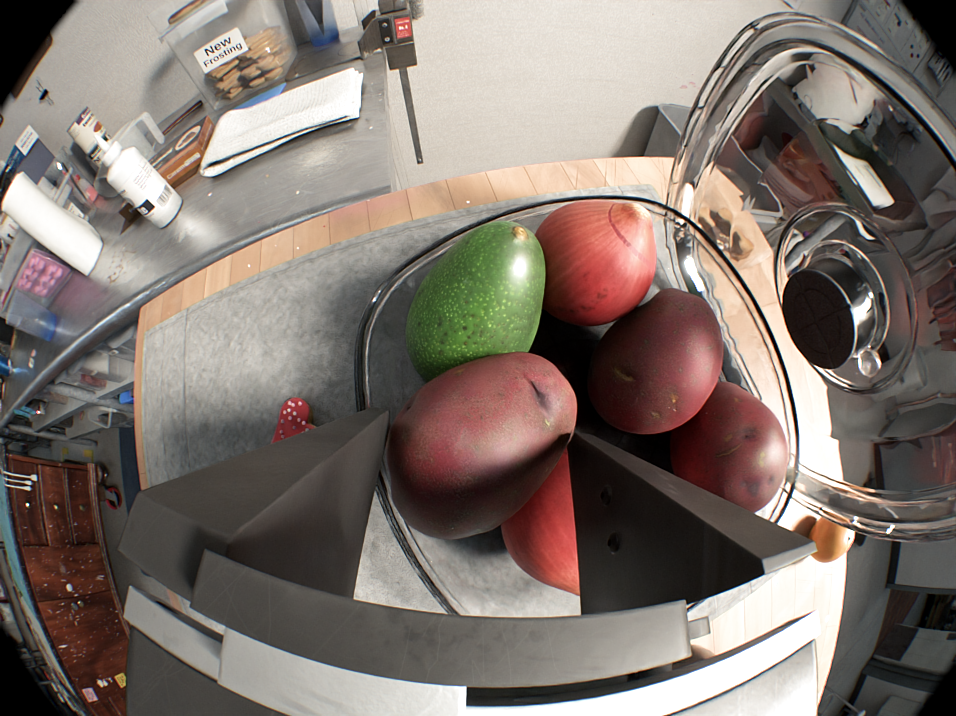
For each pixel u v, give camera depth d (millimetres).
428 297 155
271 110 306
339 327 232
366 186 286
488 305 145
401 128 774
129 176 185
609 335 182
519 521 145
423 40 517
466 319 147
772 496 133
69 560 398
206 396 217
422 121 769
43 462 427
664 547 59
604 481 95
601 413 184
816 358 114
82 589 397
